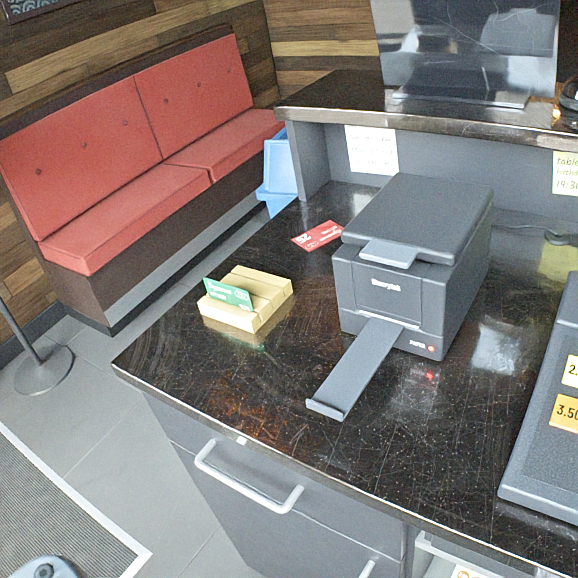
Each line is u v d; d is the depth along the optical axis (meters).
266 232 0.907
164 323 0.749
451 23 0.697
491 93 0.731
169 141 2.510
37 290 2.225
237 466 0.697
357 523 0.582
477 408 0.531
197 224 2.404
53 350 2.150
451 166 0.855
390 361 0.612
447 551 0.525
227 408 0.598
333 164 1.007
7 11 1.729
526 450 0.438
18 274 2.124
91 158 2.160
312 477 0.524
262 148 2.643
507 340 0.600
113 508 1.486
